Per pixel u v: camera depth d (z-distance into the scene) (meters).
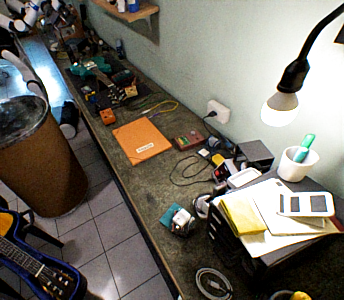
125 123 1.390
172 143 1.192
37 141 1.415
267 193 0.657
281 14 0.689
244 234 0.577
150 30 1.409
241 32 0.826
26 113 1.485
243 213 0.596
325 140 0.729
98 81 1.661
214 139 1.074
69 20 2.261
